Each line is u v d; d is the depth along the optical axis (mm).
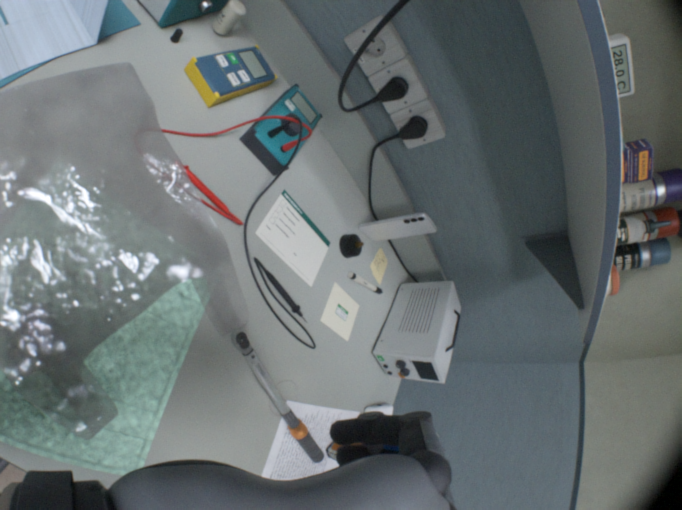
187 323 311
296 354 429
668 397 349
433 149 514
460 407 924
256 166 436
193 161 358
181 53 362
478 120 426
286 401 396
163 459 249
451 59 376
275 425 372
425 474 60
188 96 364
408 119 459
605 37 116
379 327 620
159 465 53
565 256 436
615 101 142
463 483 677
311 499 51
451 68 387
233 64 389
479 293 733
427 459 66
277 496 50
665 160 240
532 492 499
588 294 314
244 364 360
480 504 578
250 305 386
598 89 148
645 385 445
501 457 666
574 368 703
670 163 235
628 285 424
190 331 312
